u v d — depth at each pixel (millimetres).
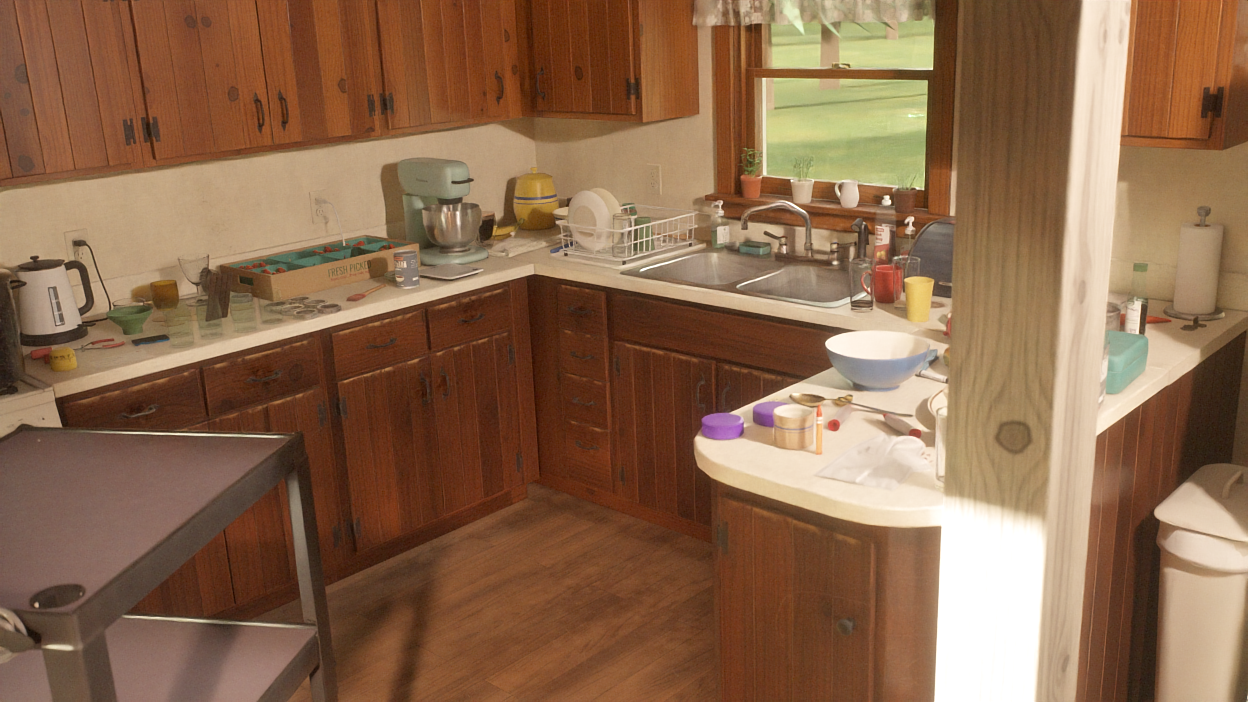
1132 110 2903
